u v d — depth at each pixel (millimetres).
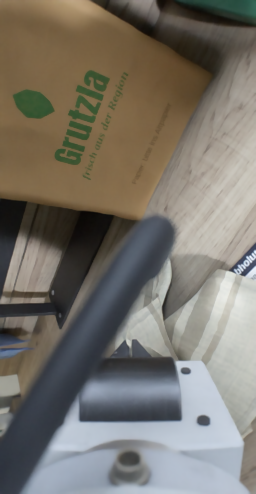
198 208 315
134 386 127
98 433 115
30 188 306
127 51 261
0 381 887
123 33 247
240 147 275
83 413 123
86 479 71
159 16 395
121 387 127
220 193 292
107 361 141
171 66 287
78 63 254
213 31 309
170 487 68
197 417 121
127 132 319
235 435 110
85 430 117
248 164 267
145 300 326
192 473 75
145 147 340
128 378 130
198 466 78
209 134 309
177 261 336
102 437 113
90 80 268
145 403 123
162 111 321
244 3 239
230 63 288
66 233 590
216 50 305
